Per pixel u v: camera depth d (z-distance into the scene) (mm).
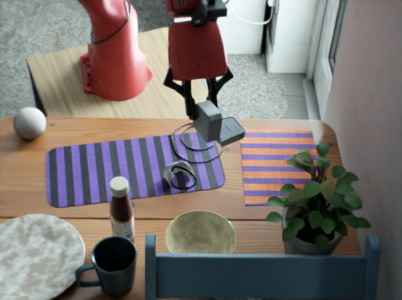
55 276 1263
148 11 3180
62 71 1813
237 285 1166
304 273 1160
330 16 2521
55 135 1537
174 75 1192
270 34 2914
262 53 2975
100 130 1551
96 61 1689
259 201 1411
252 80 2845
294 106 2737
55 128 1553
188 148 1514
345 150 1545
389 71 1221
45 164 1473
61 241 1317
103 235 1342
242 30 2882
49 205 1393
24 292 1235
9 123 1561
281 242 1340
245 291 1170
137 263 1298
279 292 1171
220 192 1428
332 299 1251
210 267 1155
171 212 1387
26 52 2944
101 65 1684
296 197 1161
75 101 1730
